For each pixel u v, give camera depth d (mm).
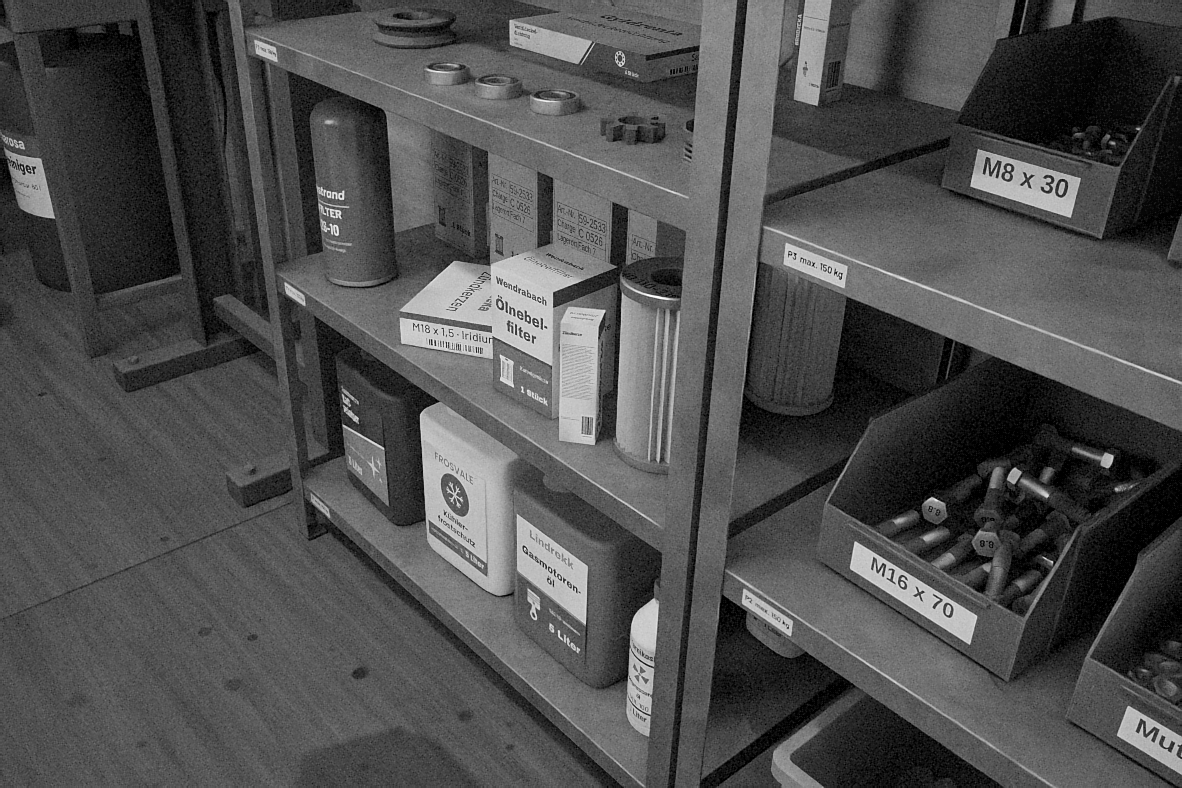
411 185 2148
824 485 1181
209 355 2406
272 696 1572
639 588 1387
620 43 1302
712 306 950
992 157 903
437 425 1544
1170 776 830
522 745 1503
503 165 1573
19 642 1656
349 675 1611
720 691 1435
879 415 1026
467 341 1412
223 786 1432
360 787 1436
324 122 1481
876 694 948
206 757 1473
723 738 1365
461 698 1577
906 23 1230
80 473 2050
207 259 2370
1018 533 1098
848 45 1296
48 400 2280
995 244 852
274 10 1642
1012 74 946
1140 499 948
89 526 1910
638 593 1390
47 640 1661
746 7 832
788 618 1004
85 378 2364
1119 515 929
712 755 1341
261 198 1588
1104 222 846
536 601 1462
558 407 1286
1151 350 699
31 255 2770
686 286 962
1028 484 1060
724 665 1477
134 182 2655
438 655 1652
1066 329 723
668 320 1104
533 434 1258
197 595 1758
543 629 1471
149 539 1882
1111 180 832
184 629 1689
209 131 2256
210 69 2160
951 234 869
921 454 1108
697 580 1084
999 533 1022
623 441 1211
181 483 2029
